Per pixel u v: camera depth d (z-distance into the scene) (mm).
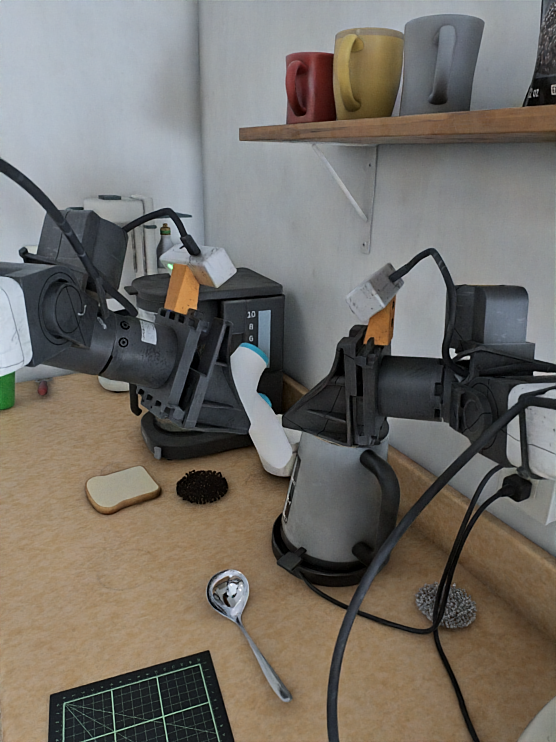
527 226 642
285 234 1139
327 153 965
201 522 884
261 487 982
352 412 491
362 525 744
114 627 685
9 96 1206
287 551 802
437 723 578
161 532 859
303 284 1107
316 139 692
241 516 902
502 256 679
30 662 635
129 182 1391
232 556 811
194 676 620
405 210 816
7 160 1244
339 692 609
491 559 749
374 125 569
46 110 1250
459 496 798
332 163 956
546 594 677
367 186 878
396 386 465
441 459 834
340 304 1004
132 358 438
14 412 1239
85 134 1305
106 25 1253
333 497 726
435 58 559
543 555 683
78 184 1334
